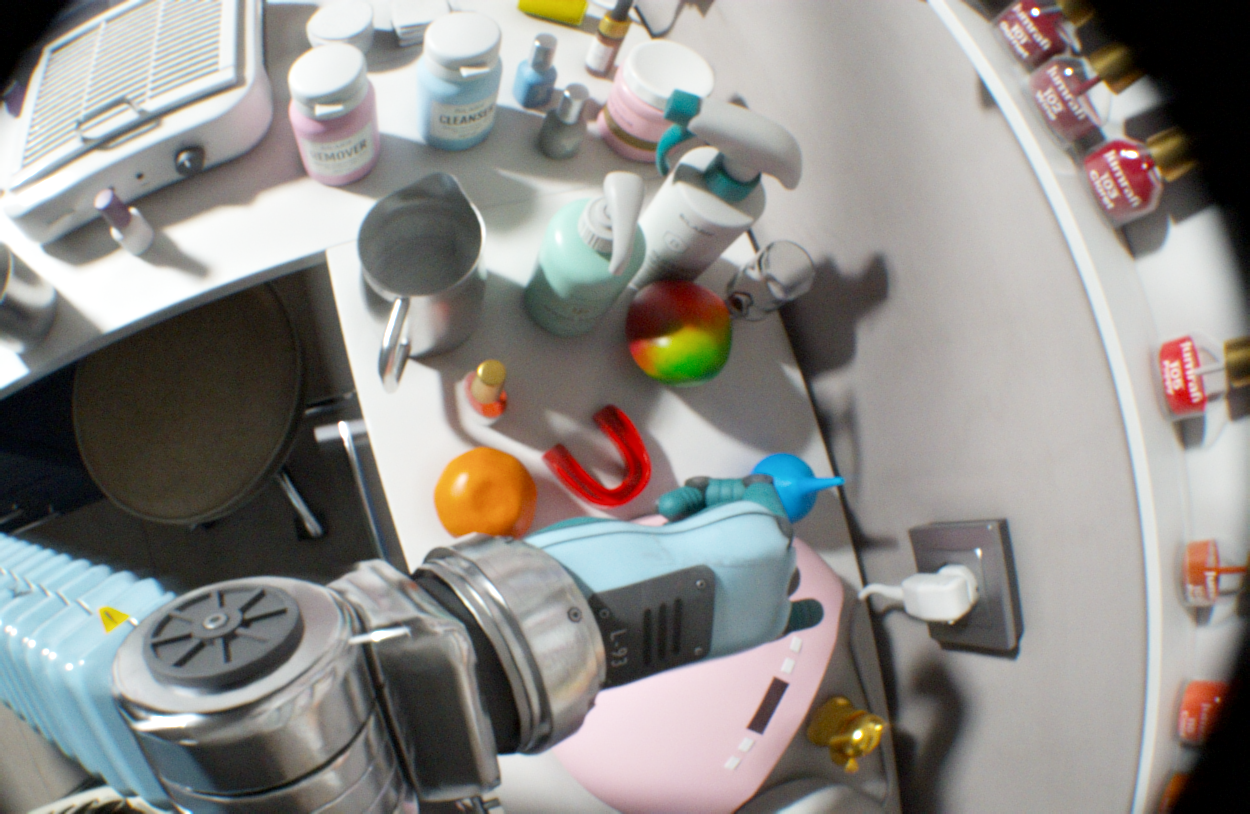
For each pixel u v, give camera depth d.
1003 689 0.345
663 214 0.370
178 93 0.325
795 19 0.340
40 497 0.739
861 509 0.480
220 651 0.110
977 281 0.298
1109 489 0.239
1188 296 0.154
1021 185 0.240
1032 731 0.316
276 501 1.093
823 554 0.473
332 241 0.420
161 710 0.093
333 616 0.129
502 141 0.456
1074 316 0.237
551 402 0.441
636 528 0.185
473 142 0.442
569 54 0.479
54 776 0.878
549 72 0.426
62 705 0.114
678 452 0.456
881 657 0.494
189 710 0.095
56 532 0.968
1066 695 0.283
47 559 0.172
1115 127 0.158
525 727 0.148
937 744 0.428
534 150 0.460
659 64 0.394
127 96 0.317
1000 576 0.314
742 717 0.341
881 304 0.388
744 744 0.340
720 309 0.408
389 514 1.137
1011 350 0.290
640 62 0.391
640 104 0.406
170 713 0.093
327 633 0.123
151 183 0.369
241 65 0.347
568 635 0.150
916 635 0.440
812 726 0.442
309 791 0.106
